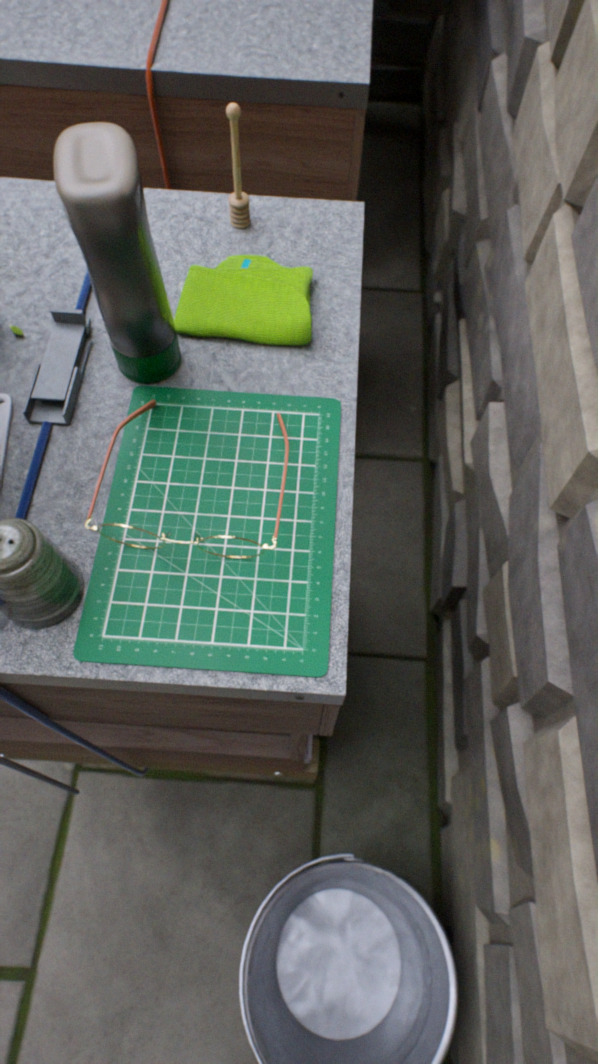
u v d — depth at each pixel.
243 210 0.647
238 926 1.146
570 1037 0.607
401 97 2.210
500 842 0.882
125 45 0.798
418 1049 0.918
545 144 0.878
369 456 1.588
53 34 0.804
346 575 0.498
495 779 0.912
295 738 0.717
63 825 1.216
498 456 0.984
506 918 0.848
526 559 0.798
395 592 1.426
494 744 0.891
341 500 0.527
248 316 0.594
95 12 0.827
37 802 1.228
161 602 0.483
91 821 1.215
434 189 1.753
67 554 0.502
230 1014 1.093
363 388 1.674
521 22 1.007
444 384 1.440
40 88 0.808
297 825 1.218
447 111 1.707
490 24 1.239
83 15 0.823
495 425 1.007
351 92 0.785
